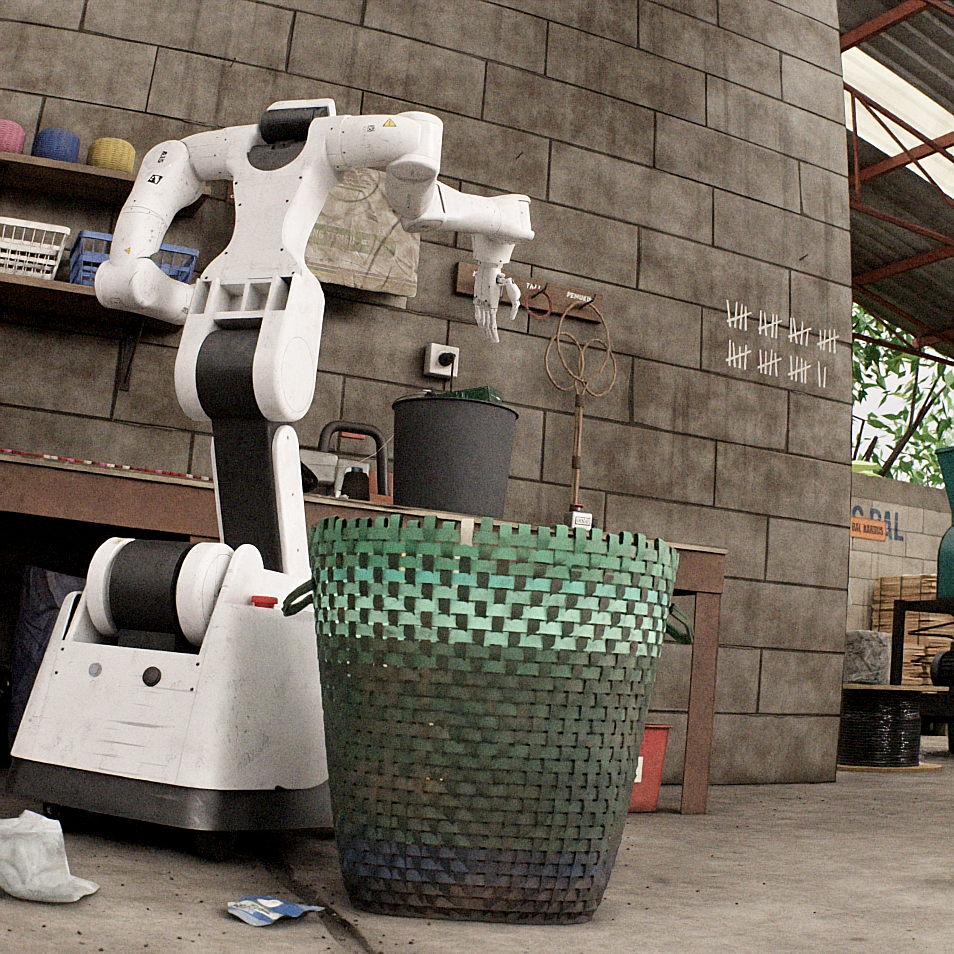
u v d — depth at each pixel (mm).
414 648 1456
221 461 2125
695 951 1329
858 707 4679
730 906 1627
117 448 3099
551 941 1366
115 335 3124
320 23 3458
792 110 4208
